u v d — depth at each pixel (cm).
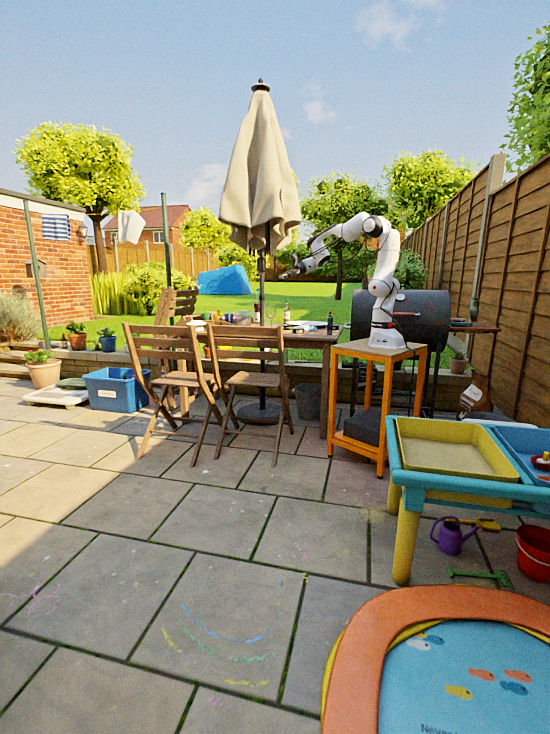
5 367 405.0
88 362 384.7
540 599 127.7
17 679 101.4
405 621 116.0
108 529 161.8
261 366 282.7
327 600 126.8
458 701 96.2
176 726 91.1
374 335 206.1
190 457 226.6
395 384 313.6
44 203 614.4
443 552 148.7
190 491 190.6
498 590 127.5
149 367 368.8
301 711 94.2
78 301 703.1
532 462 142.2
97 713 93.6
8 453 230.2
